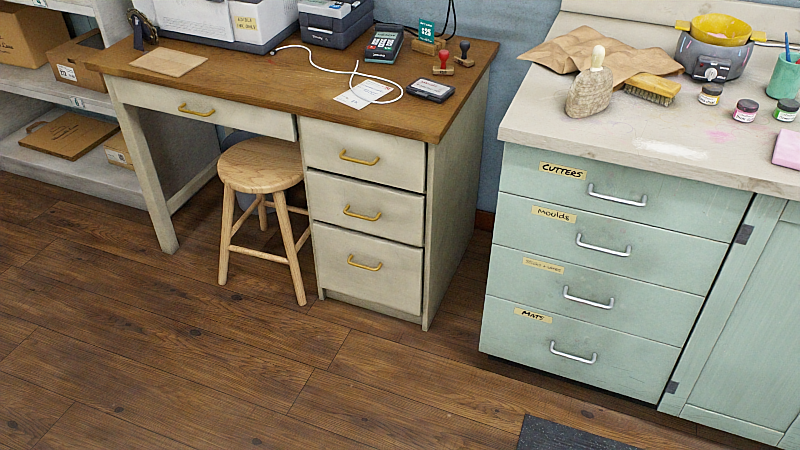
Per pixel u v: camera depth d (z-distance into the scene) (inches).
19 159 99.70
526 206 55.98
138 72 68.19
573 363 66.26
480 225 93.65
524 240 58.46
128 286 84.88
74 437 67.53
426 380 73.40
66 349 76.63
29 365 74.77
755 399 59.96
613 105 53.58
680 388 62.45
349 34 72.53
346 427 68.62
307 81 66.74
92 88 86.00
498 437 67.78
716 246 51.38
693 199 49.56
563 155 51.44
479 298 83.50
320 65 69.66
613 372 64.86
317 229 73.67
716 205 49.15
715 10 64.14
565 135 49.85
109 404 70.70
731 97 54.76
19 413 69.76
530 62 75.71
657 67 57.35
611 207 52.79
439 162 64.32
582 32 64.37
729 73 56.21
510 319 65.69
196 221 95.48
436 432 68.20
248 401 71.09
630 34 64.99
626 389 65.70
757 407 60.49
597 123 51.29
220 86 65.78
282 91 65.01
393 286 74.90
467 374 74.09
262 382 73.08
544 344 66.11
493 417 69.66
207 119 69.22
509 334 67.17
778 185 45.28
